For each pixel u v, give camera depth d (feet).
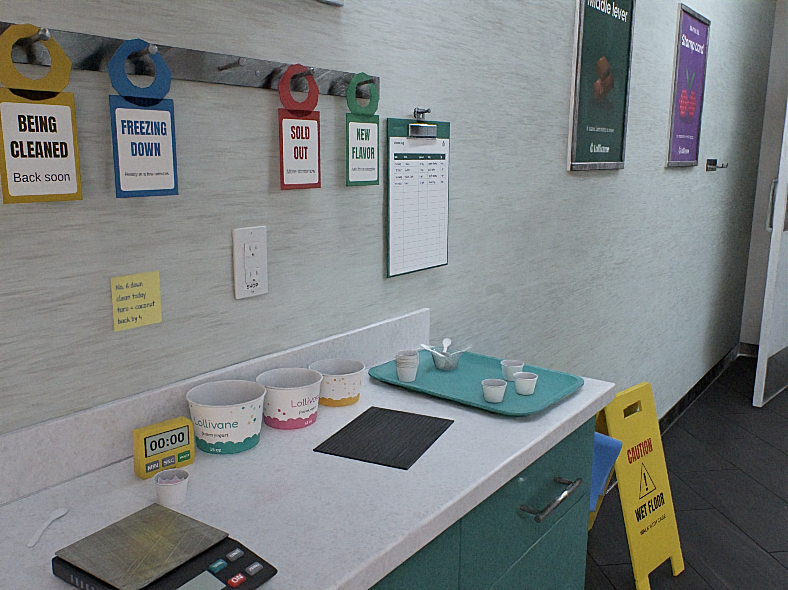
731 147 12.576
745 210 14.285
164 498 2.805
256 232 3.752
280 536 2.595
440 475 3.097
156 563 2.250
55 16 2.794
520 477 3.621
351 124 4.141
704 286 12.245
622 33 7.590
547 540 4.035
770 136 14.537
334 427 3.628
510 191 6.056
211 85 3.434
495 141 5.740
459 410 3.882
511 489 3.551
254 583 2.253
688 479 9.552
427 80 4.873
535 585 3.974
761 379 12.127
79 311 3.031
